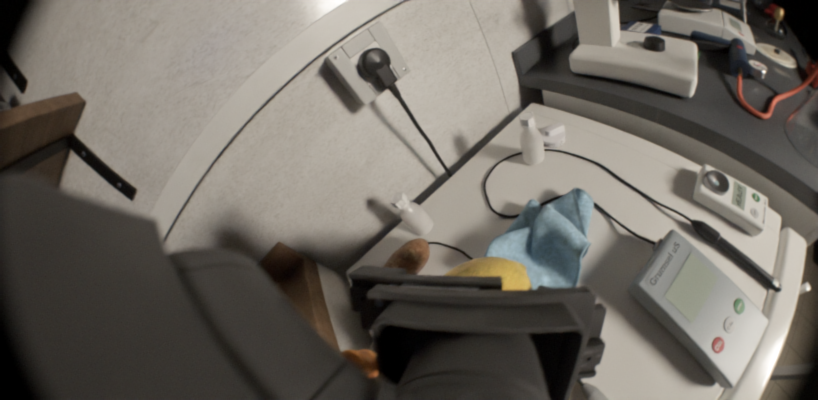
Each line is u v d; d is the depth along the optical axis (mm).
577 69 325
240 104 219
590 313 71
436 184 482
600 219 236
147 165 186
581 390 137
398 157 403
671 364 101
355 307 124
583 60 300
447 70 359
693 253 123
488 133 483
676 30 234
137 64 125
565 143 330
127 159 163
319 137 315
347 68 243
